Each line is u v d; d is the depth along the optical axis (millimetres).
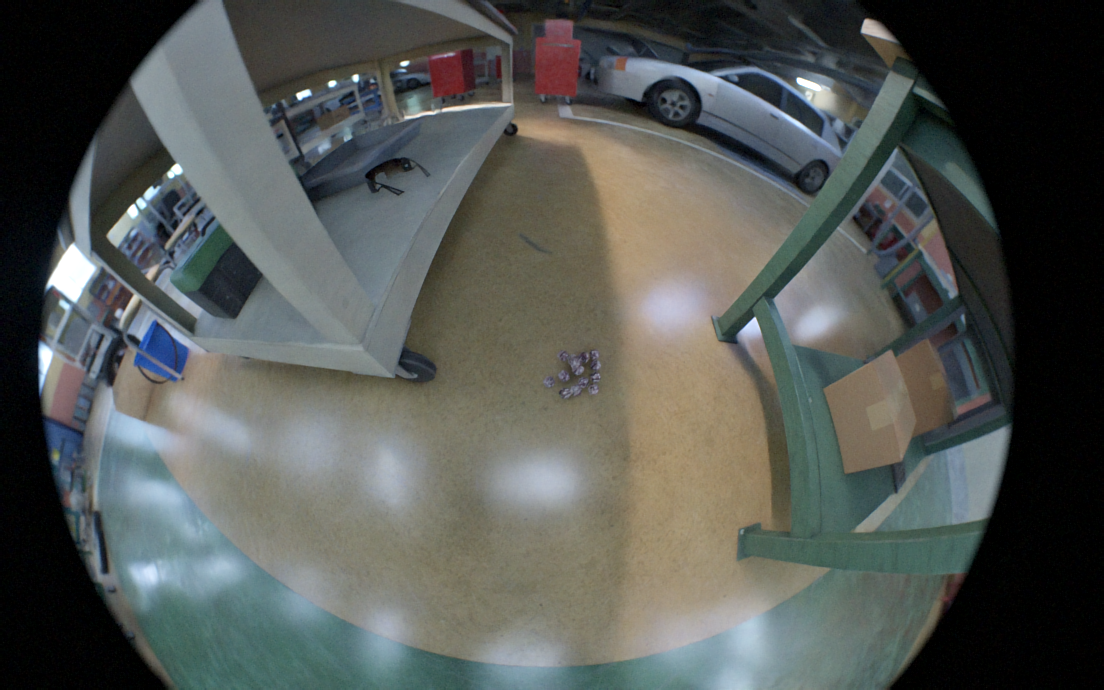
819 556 150
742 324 513
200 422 418
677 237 760
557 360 545
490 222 755
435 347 556
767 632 205
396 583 332
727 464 435
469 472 445
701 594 306
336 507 389
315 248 183
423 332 573
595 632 293
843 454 233
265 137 77
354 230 408
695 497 410
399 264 357
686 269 686
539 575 358
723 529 370
